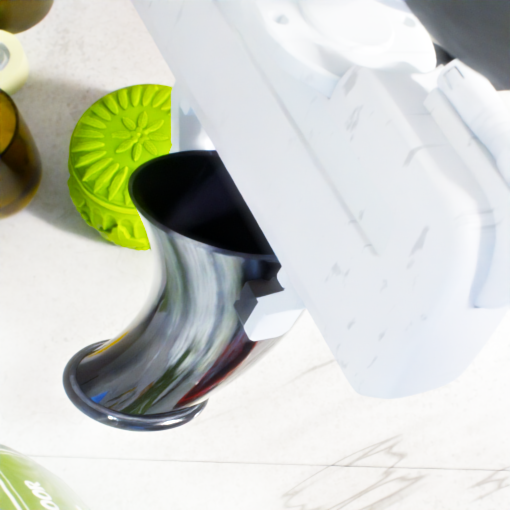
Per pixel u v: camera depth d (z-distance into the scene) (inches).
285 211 12.73
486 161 10.71
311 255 12.45
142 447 27.57
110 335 28.75
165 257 14.48
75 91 31.73
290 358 28.43
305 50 11.56
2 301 29.18
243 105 13.08
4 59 31.31
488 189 10.73
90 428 27.78
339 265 12.06
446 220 10.57
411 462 27.32
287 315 14.53
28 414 27.95
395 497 26.98
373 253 11.61
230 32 13.06
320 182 12.09
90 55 32.22
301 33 11.73
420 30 12.88
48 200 30.34
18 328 28.87
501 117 10.54
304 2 11.99
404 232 11.06
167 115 27.87
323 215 12.15
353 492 27.05
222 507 26.95
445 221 10.58
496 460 27.30
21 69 31.37
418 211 10.82
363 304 11.82
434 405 27.88
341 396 28.01
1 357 28.56
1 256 29.70
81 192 27.98
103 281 29.36
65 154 30.91
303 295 12.74
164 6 14.21
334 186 12.03
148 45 32.32
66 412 27.96
